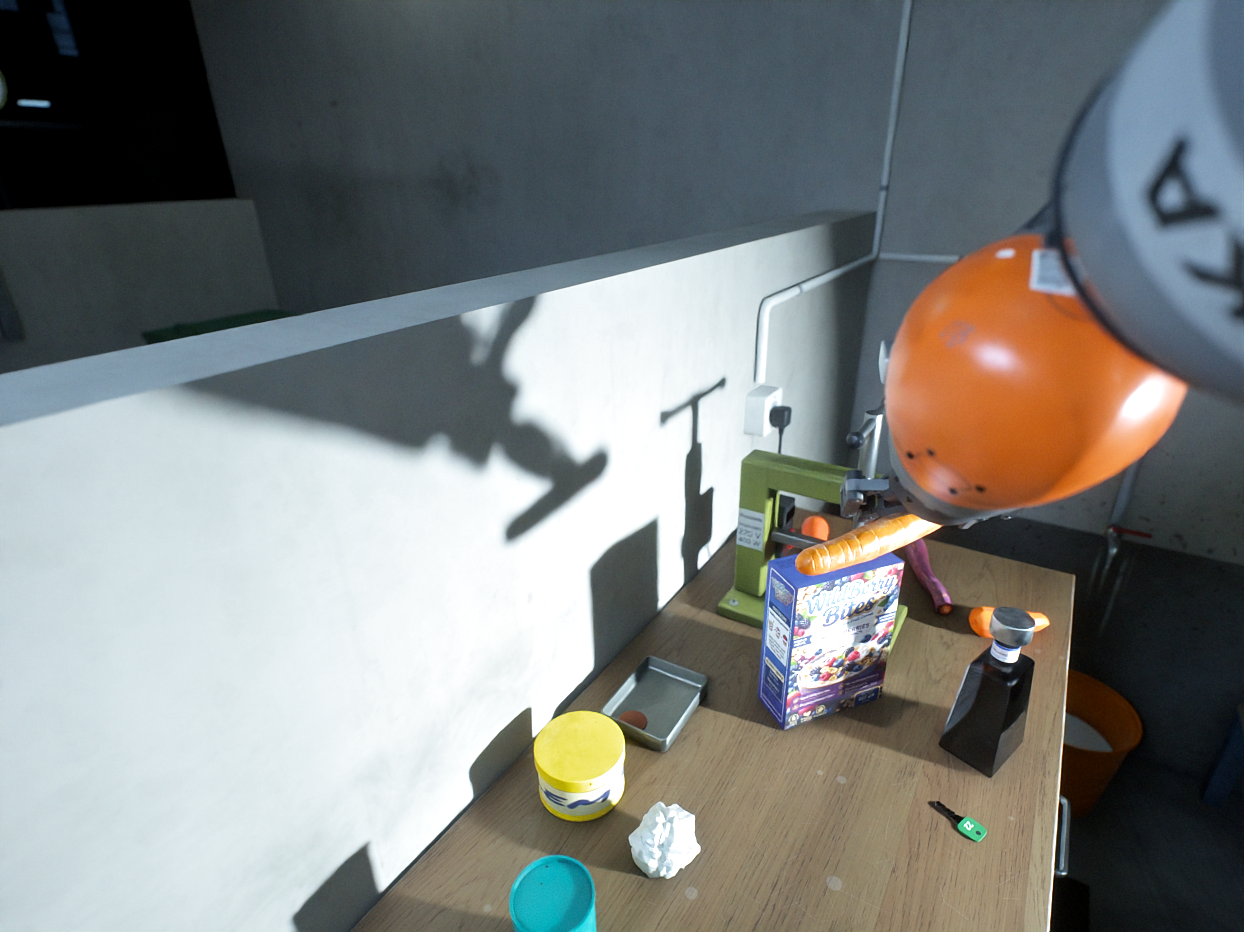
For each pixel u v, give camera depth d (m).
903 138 1.513
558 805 0.685
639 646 0.938
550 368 0.677
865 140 1.555
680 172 1.821
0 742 0.354
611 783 0.687
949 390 0.298
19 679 0.356
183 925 0.465
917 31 1.429
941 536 1.792
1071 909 1.383
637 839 0.635
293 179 2.695
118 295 2.550
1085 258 0.199
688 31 1.679
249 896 0.506
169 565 0.408
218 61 2.684
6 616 0.345
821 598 0.730
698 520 1.075
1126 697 1.684
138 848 0.428
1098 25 1.276
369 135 2.387
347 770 0.562
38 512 0.348
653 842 0.623
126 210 2.516
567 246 2.103
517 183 2.120
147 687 0.412
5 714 0.354
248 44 2.555
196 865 0.464
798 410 1.396
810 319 1.338
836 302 1.464
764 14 1.574
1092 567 1.619
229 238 2.839
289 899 0.538
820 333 1.413
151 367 0.424
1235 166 0.146
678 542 1.027
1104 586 1.620
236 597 0.448
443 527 0.597
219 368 0.419
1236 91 0.142
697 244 1.006
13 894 0.374
